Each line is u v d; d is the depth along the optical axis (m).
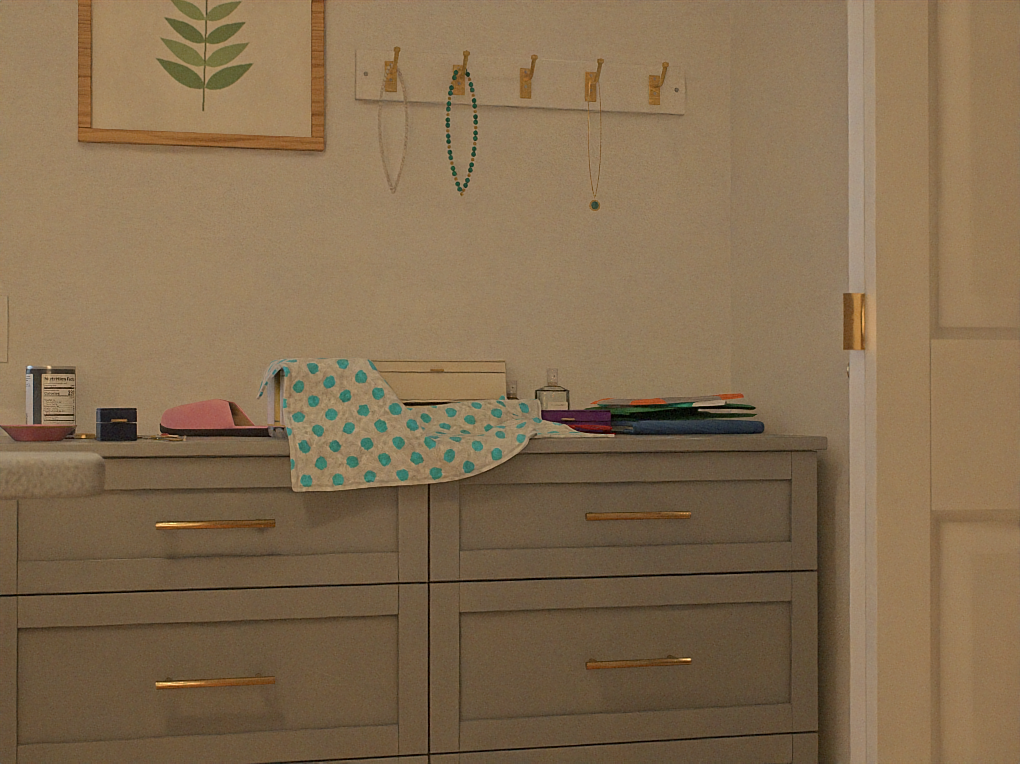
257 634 2.363
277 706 2.370
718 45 3.067
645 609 2.519
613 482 2.508
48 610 2.280
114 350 2.772
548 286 2.975
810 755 2.581
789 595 2.574
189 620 2.330
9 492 1.146
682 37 3.048
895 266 1.668
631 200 3.019
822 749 2.690
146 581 2.315
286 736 2.365
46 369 2.466
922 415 1.671
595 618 2.498
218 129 2.809
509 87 2.942
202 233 2.813
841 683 2.623
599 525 2.501
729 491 2.558
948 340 1.676
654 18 3.034
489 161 2.948
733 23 3.058
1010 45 1.693
